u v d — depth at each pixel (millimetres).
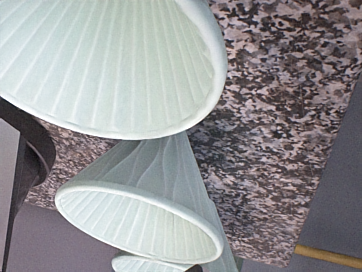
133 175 310
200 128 364
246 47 277
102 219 396
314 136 325
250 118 333
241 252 552
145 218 394
